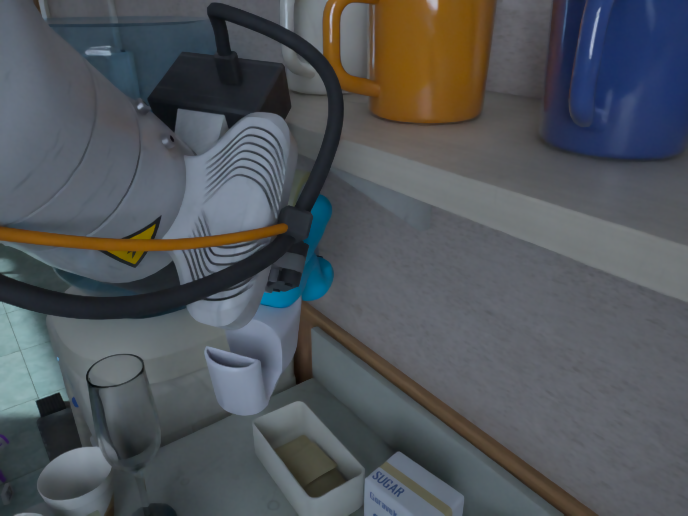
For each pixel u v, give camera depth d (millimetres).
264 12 735
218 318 209
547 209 220
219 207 218
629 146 267
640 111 258
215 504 637
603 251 205
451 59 330
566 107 277
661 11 238
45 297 160
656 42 244
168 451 711
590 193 229
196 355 746
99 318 171
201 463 693
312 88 449
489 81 476
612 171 258
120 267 217
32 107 146
